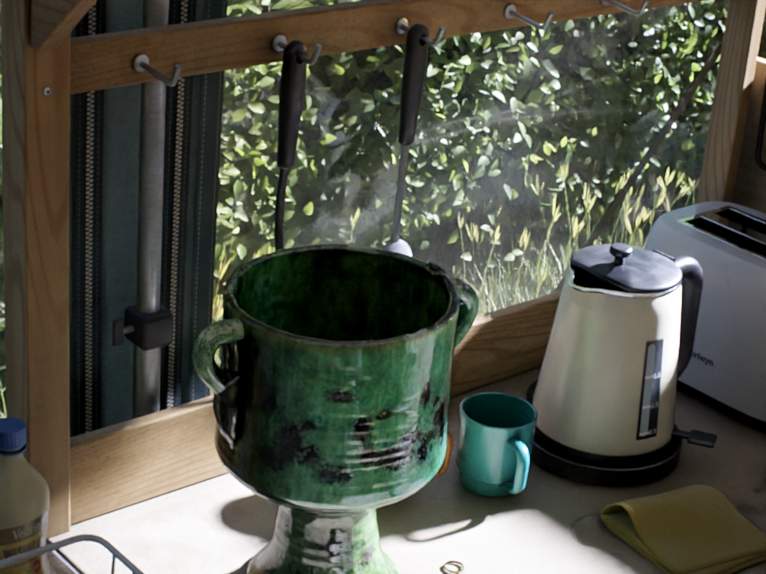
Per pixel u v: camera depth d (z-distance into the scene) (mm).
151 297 1525
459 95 5286
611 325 1614
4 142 1320
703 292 1813
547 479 1665
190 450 1577
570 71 5660
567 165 5340
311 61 1421
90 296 1525
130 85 1469
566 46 5554
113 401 1595
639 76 5467
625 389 1632
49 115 1298
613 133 5570
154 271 1515
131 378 1599
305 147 4601
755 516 1626
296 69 1438
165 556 1478
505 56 5308
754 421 1794
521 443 1575
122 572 1448
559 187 5400
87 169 1470
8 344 1395
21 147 1298
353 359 1254
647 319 1612
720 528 1578
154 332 1528
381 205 5159
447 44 4818
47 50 1274
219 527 1531
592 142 5466
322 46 1494
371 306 1440
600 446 1653
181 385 1654
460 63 4830
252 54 1443
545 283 5467
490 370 1844
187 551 1489
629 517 1593
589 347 1628
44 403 1403
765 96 1937
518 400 1644
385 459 1303
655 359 1631
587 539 1563
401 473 1317
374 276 1428
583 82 5765
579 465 1654
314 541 1390
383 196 4891
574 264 1651
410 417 1300
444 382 1328
